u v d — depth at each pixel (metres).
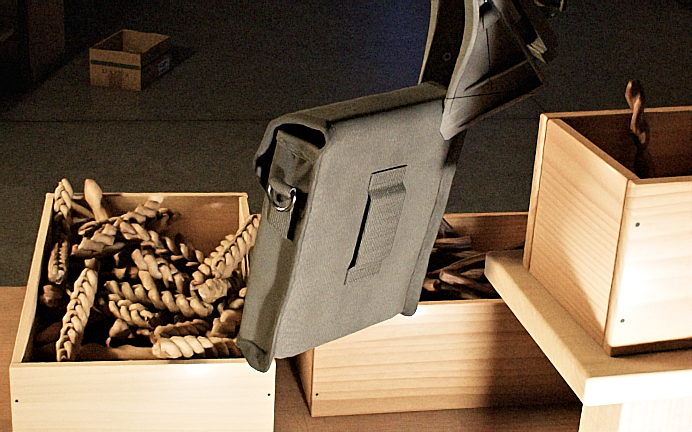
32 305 1.085
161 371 1.004
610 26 5.529
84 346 1.077
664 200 0.647
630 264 0.657
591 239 0.688
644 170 0.743
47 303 1.111
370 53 4.933
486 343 1.194
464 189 3.660
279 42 5.011
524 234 1.387
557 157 0.721
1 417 1.163
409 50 5.002
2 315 1.344
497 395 1.220
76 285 1.113
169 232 1.339
